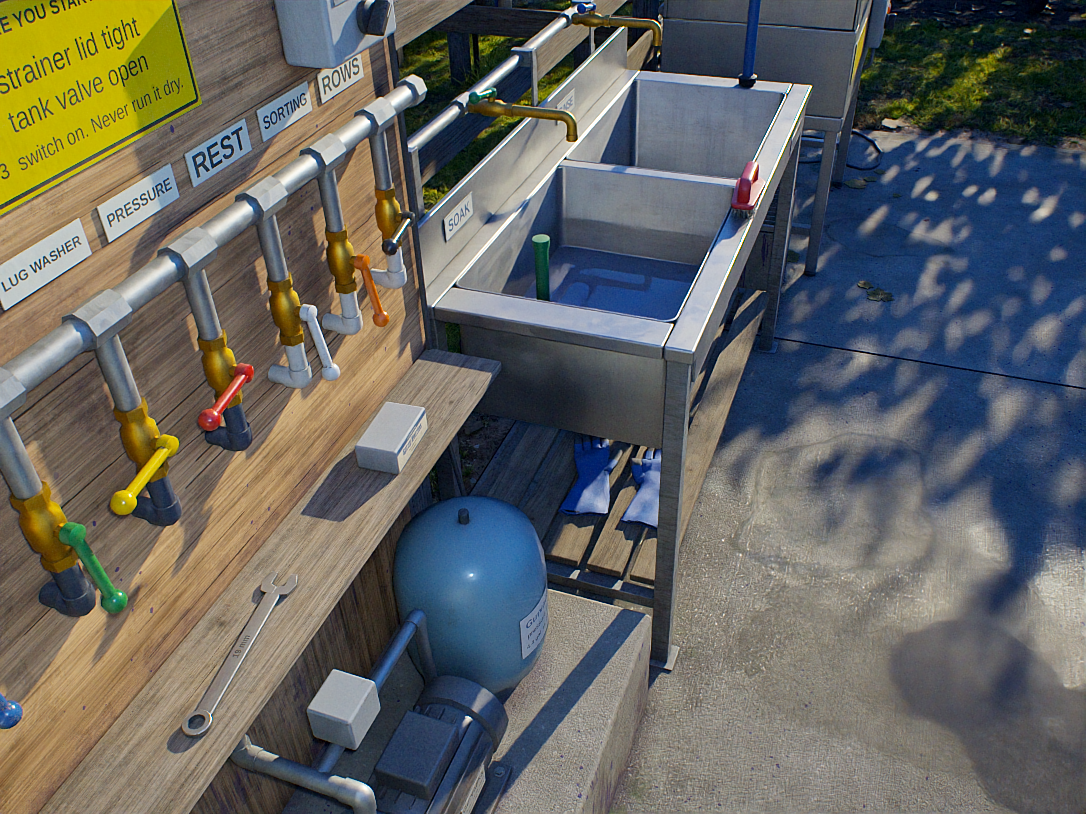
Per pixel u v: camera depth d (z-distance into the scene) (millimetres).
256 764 1316
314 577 1310
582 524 2229
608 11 3875
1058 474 2639
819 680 2126
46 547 915
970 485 2614
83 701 1084
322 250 1369
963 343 3160
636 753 1997
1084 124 4592
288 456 1388
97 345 919
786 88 2658
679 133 2802
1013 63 5296
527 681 1813
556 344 1839
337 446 1518
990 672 2128
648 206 2263
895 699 2081
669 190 2220
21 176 872
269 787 1562
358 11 1198
